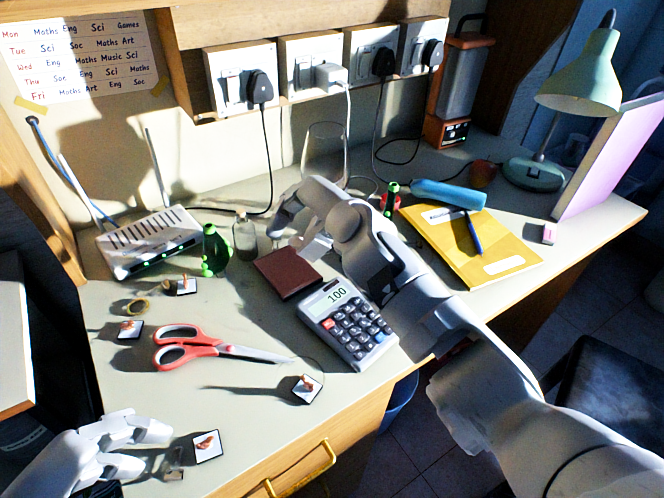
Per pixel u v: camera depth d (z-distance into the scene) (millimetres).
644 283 1700
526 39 891
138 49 596
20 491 274
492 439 245
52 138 606
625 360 900
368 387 511
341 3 612
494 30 948
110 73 595
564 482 166
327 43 607
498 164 924
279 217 492
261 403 491
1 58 515
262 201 806
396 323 312
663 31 1460
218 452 441
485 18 823
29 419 649
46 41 530
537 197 845
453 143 989
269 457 446
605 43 577
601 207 825
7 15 343
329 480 762
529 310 1174
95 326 569
